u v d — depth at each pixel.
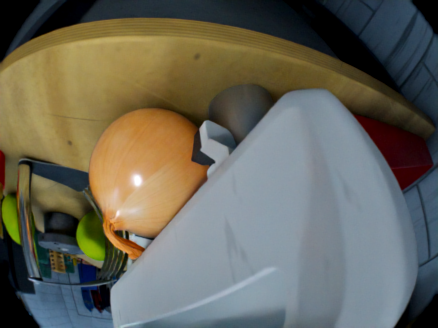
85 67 0.100
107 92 0.122
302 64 0.135
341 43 0.463
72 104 0.119
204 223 0.070
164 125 0.113
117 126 0.113
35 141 0.132
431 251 0.279
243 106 0.135
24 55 0.068
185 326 0.063
